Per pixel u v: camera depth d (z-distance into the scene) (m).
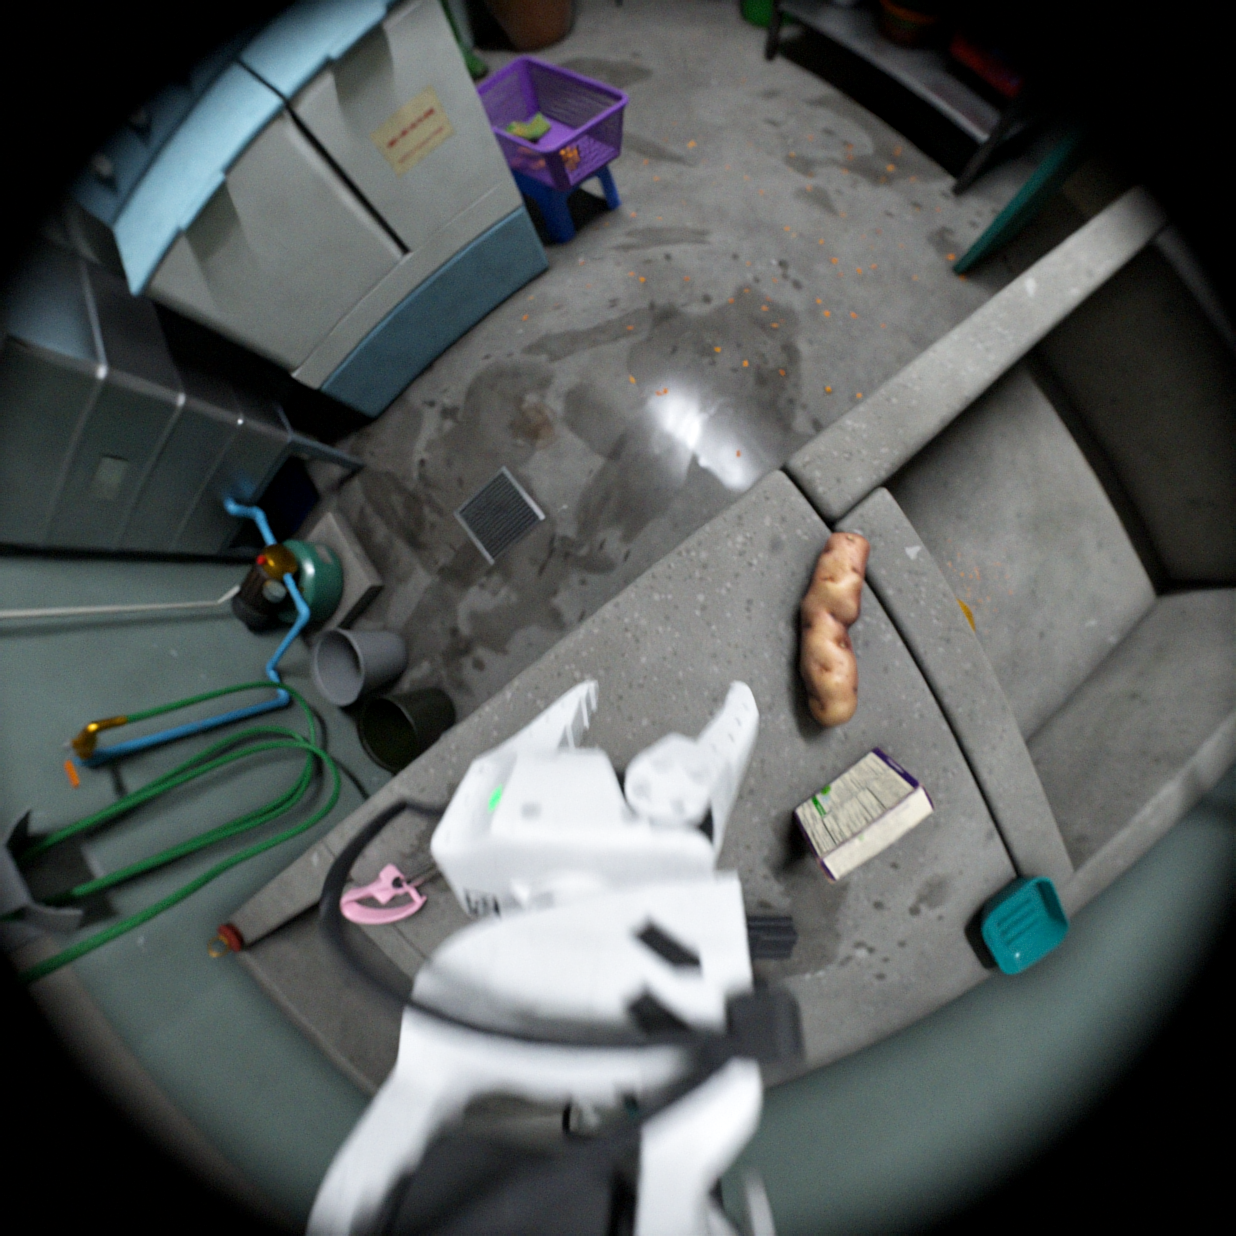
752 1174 0.239
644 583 0.303
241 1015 0.408
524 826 0.080
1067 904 0.251
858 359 0.947
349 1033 0.490
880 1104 0.237
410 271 0.781
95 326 0.395
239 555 1.037
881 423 0.263
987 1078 0.198
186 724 0.667
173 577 0.816
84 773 0.424
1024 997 0.231
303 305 0.663
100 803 0.425
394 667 1.137
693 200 0.968
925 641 0.271
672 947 0.061
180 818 0.543
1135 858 0.233
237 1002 0.418
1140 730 0.287
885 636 0.277
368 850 0.366
